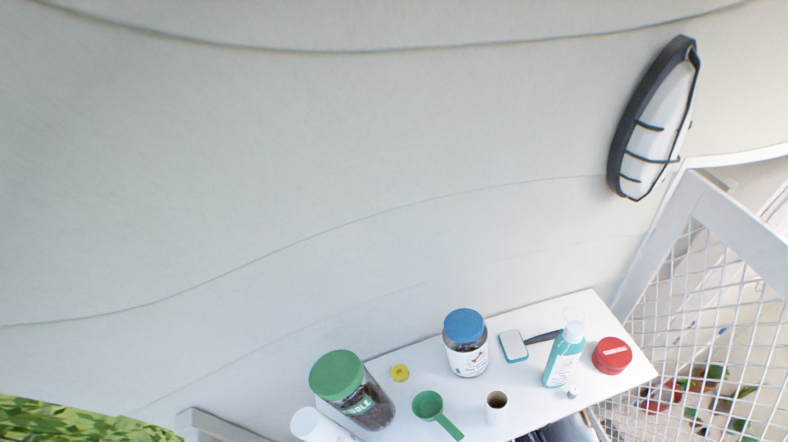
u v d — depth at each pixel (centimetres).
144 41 18.9
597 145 37.3
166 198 23.8
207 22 18.5
